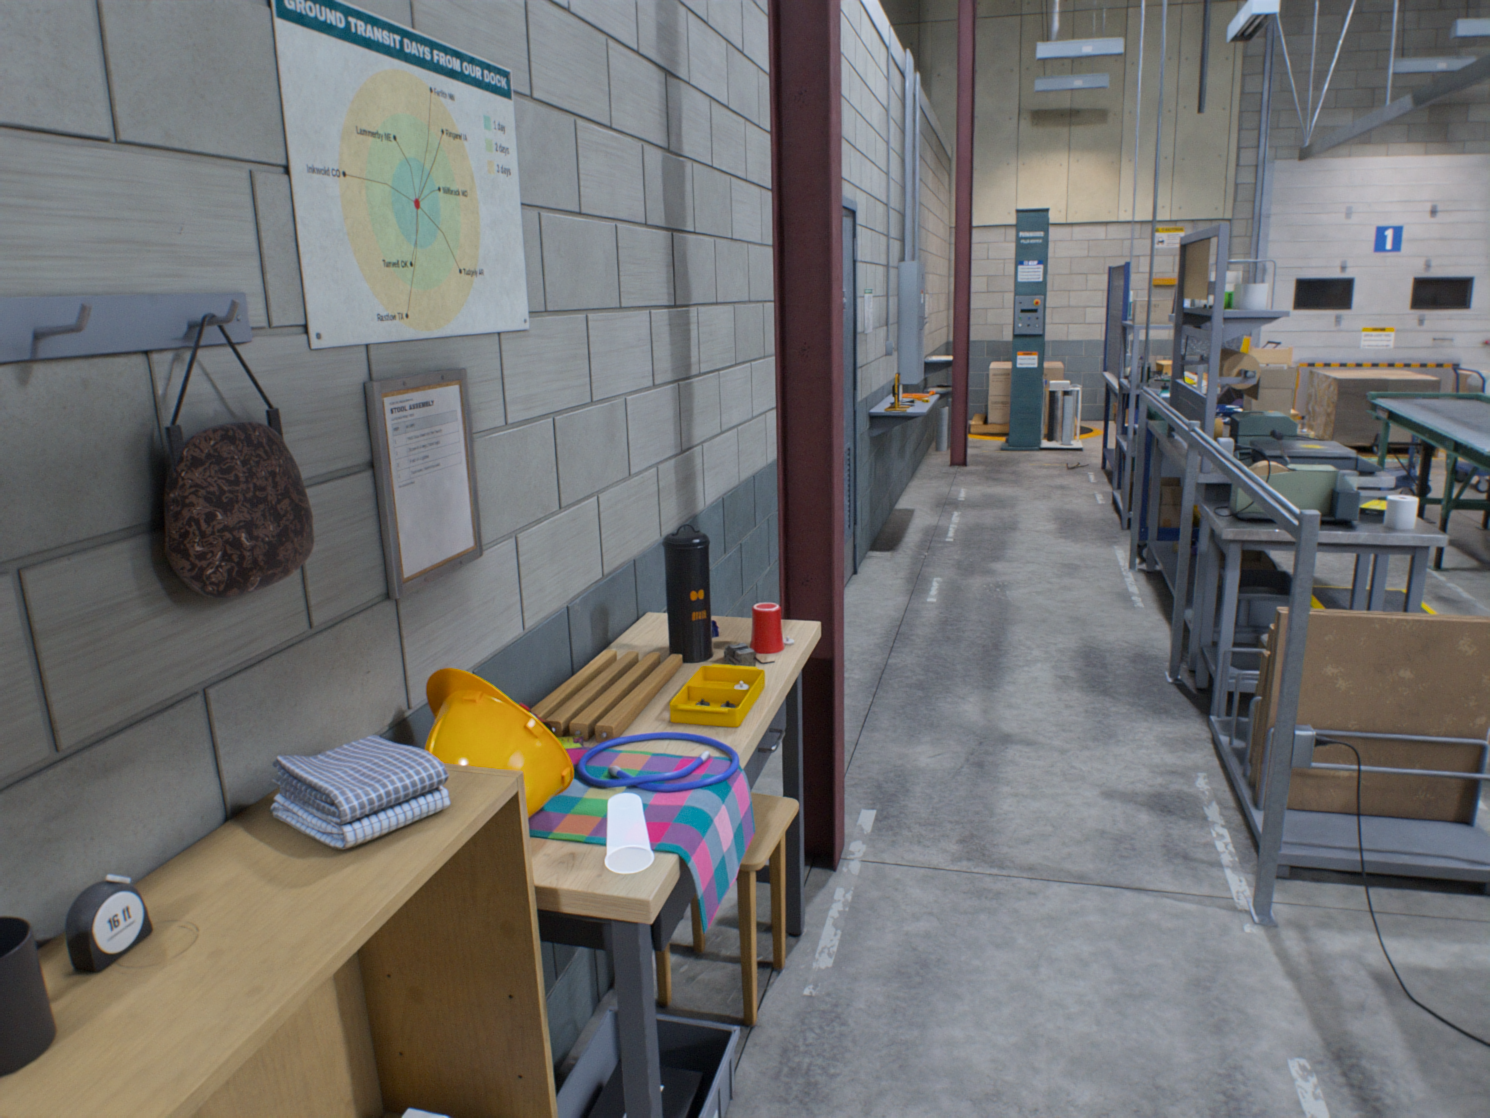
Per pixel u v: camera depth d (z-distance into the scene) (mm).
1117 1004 2408
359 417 1477
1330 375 10171
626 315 2465
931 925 2742
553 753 1551
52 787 1006
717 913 2823
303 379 1355
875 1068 2232
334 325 1406
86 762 1045
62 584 1011
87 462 1035
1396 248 11618
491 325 1829
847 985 2510
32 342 960
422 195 1598
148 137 1088
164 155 1116
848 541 5937
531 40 1930
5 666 953
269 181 1273
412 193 1571
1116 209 12306
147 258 1096
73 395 1015
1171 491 6169
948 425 11116
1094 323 12738
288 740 1353
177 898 1074
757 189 3614
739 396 3490
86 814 1047
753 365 3656
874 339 6640
